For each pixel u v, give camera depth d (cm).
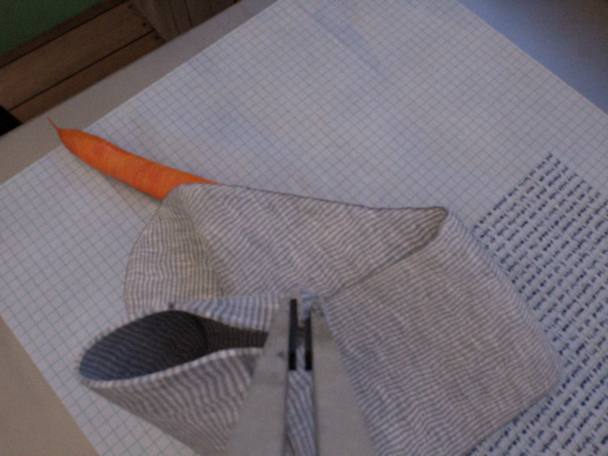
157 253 24.0
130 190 25.7
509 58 29.2
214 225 21.1
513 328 20.4
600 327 23.5
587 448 21.6
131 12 146.4
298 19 30.0
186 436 15.9
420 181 26.2
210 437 15.7
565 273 24.5
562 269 24.5
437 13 30.4
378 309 21.0
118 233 24.8
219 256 21.1
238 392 14.8
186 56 28.9
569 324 23.5
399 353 21.4
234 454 8.6
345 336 21.6
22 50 140.7
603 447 21.6
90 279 23.9
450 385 21.2
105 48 141.5
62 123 27.1
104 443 21.3
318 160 26.5
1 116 85.0
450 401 21.3
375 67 28.8
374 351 21.6
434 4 30.6
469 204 25.7
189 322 18.3
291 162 26.4
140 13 146.3
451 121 27.6
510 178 26.3
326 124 27.3
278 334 13.3
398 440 21.1
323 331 13.4
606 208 25.8
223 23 29.8
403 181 26.1
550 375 21.1
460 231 19.7
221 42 29.3
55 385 22.1
